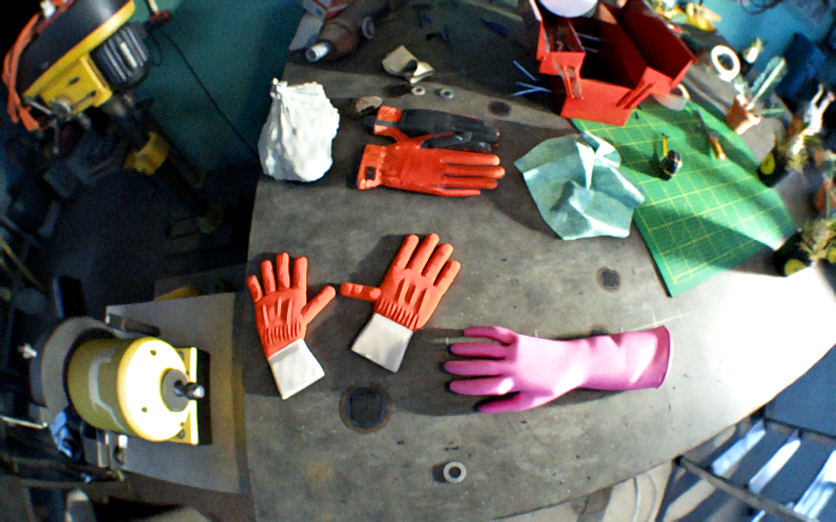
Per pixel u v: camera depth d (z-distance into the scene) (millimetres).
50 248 1635
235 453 446
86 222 1727
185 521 895
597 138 590
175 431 356
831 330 430
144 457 418
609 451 395
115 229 1686
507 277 515
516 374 407
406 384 448
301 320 475
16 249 1351
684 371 437
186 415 391
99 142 1886
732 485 745
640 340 418
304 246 540
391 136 629
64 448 629
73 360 296
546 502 369
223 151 1752
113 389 284
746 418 1079
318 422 422
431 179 564
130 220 1712
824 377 1147
